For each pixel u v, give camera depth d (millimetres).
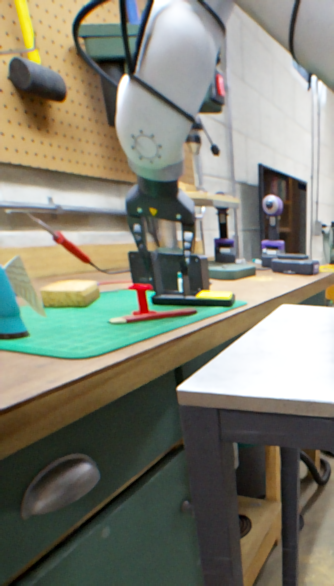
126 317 618
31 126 931
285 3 318
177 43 448
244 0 338
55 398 394
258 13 337
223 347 788
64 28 975
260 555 1268
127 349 510
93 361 462
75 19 441
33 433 376
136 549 607
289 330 554
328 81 337
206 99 995
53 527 452
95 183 1157
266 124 2180
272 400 344
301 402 342
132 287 643
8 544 402
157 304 756
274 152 2332
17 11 844
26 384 392
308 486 1882
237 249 2017
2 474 385
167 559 697
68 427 453
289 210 2419
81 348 494
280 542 1543
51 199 1027
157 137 513
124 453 551
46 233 1033
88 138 1083
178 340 584
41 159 965
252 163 2084
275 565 1438
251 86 1964
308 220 3132
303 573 1411
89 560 514
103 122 1123
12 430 355
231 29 1723
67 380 406
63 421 407
